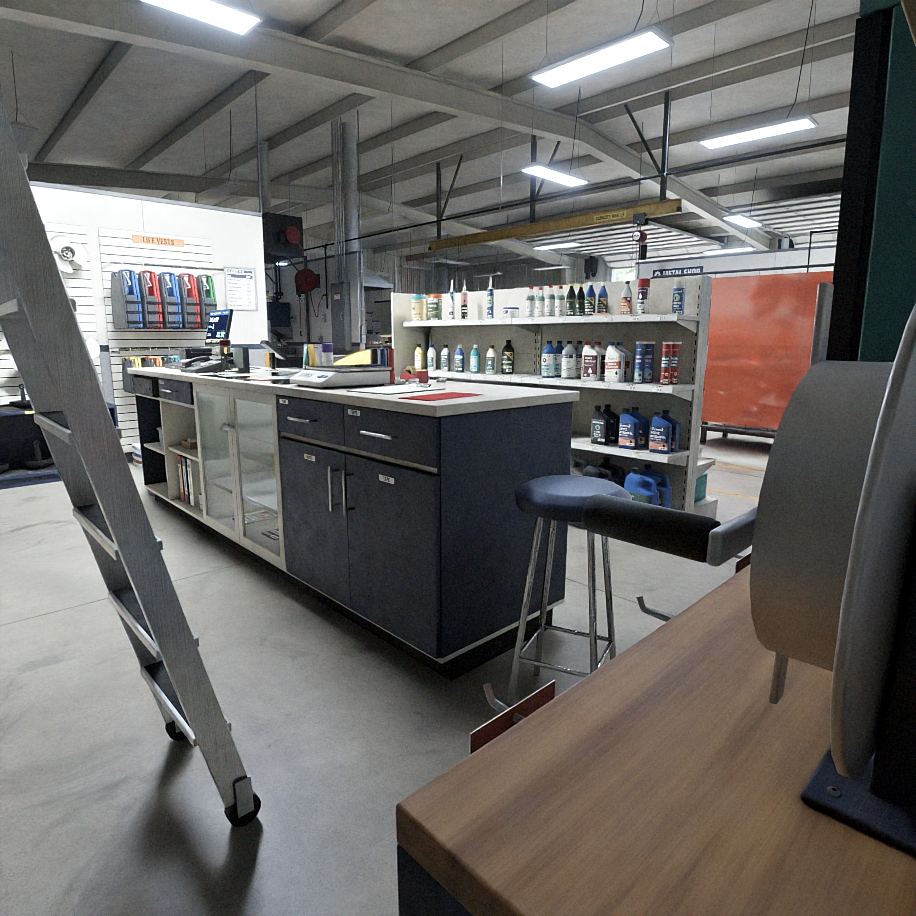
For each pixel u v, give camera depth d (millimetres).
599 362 3511
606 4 5738
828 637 307
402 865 356
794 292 5117
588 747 404
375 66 6557
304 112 8527
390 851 1306
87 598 2585
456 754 1626
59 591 2652
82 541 3322
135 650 1546
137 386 3850
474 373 4240
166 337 5535
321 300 9200
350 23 5592
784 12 6008
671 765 385
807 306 5057
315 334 9716
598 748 402
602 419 3492
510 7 5833
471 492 1889
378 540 2042
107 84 6571
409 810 348
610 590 1804
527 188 13063
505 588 2082
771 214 11905
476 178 12677
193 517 3655
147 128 8626
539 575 2215
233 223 5833
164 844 1311
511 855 316
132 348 5095
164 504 4066
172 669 1203
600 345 3712
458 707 1839
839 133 9226
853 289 1218
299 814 1409
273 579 2821
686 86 8125
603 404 3754
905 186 1128
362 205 13828
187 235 5549
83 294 5007
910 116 1105
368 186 13610
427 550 1850
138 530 1120
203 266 5674
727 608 616
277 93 7624
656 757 393
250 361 6167
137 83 6950
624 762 389
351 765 1580
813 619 308
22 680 1944
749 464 5505
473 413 1844
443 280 23550
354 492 2113
